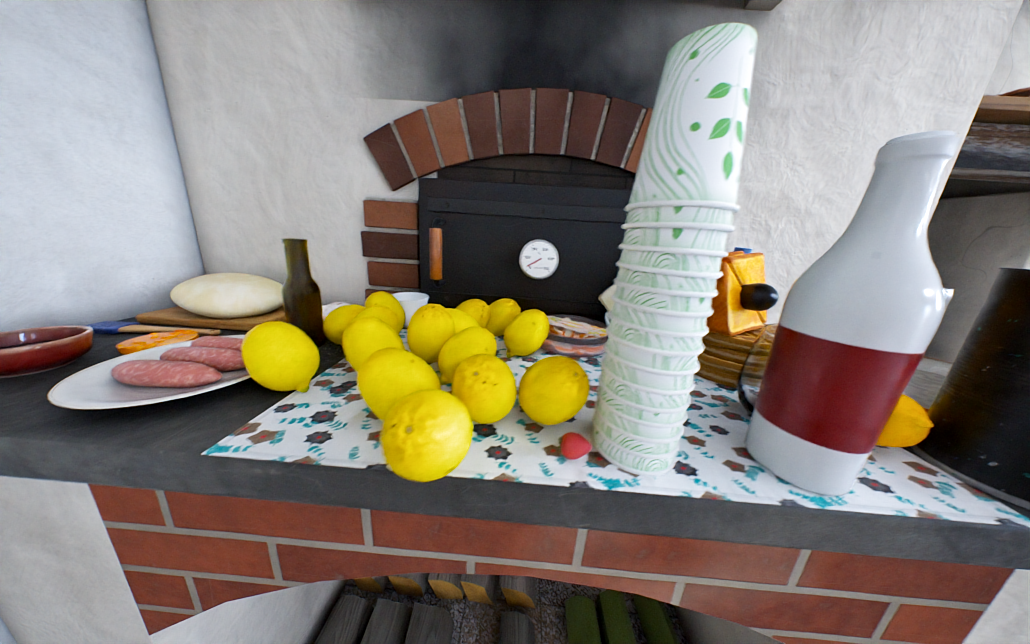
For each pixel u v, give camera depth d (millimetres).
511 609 914
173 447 248
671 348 217
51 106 444
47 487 355
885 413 213
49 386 319
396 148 573
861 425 216
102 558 384
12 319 423
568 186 565
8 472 257
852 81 521
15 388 312
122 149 524
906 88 521
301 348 328
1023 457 239
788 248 601
